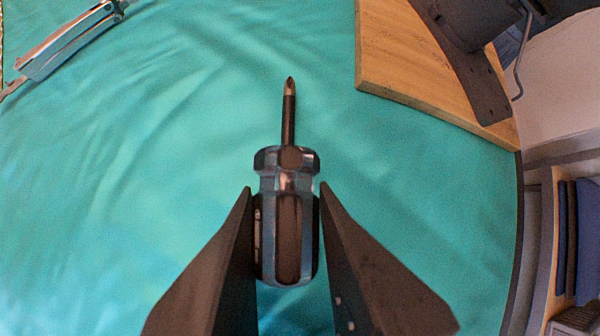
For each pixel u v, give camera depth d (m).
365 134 0.126
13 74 0.085
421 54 0.132
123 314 0.082
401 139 0.131
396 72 0.122
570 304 0.383
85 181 0.092
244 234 0.079
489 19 0.094
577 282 0.295
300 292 0.105
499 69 0.161
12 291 0.062
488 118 0.123
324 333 0.102
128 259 0.091
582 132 0.394
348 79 0.132
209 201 0.106
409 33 0.135
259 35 0.128
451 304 0.118
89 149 0.095
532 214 0.748
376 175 0.123
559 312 0.360
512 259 0.137
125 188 0.097
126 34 0.112
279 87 0.123
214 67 0.118
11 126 0.080
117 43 0.109
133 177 0.099
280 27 0.132
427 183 0.129
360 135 0.126
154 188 0.101
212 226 0.104
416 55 0.130
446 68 0.135
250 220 0.091
